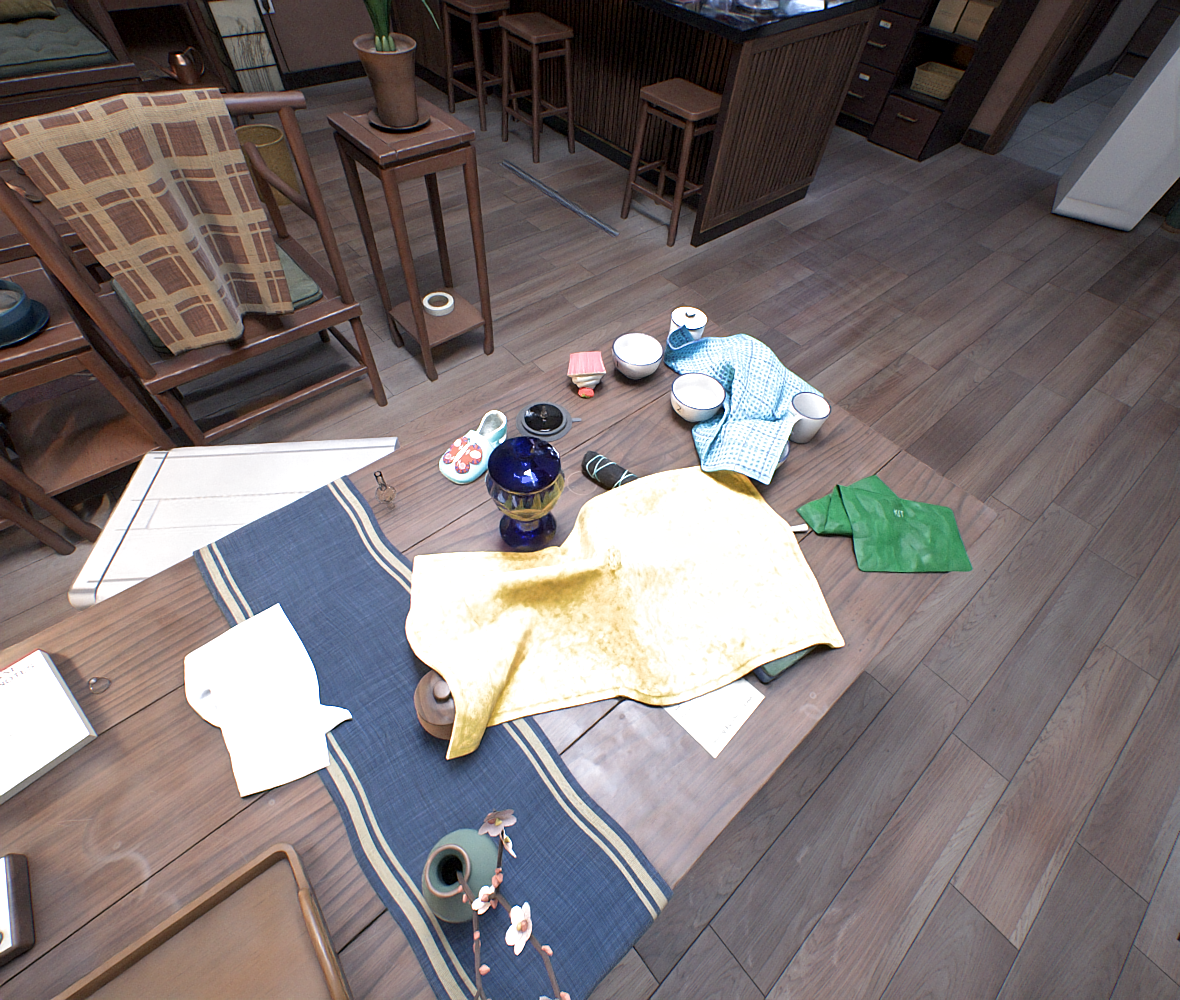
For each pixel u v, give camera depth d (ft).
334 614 2.378
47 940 1.724
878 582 2.625
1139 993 3.732
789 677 2.330
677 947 3.705
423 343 6.252
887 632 2.476
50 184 3.453
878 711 4.703
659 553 2.559
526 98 11.476
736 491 2.883
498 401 3.190
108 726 2.076
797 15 7.040
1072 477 6.429
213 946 1.715
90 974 1.621
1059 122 12.887
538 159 10.349
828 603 2.545
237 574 2.460
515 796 2.009
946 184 10.785
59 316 4.197
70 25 8.517
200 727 2.089
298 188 9.095
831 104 8.755
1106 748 4.640
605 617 2.255
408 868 1.864
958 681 4.899
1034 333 8.048
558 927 1.795
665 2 7.128
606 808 2.005
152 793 1.958
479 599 2.196
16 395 6.224
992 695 4.843
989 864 4.097
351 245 8.415
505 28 9.319
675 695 2.229
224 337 4.581
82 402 5.283
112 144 3.502
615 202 9.663
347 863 1.866
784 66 7.483
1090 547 5.848
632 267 8.484
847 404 6.942
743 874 3.965
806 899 3.901
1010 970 3.756
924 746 4.556
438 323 6.593
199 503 3.767
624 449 3.028
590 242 8.840
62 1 9.000
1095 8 12.146
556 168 10.303
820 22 7.392
